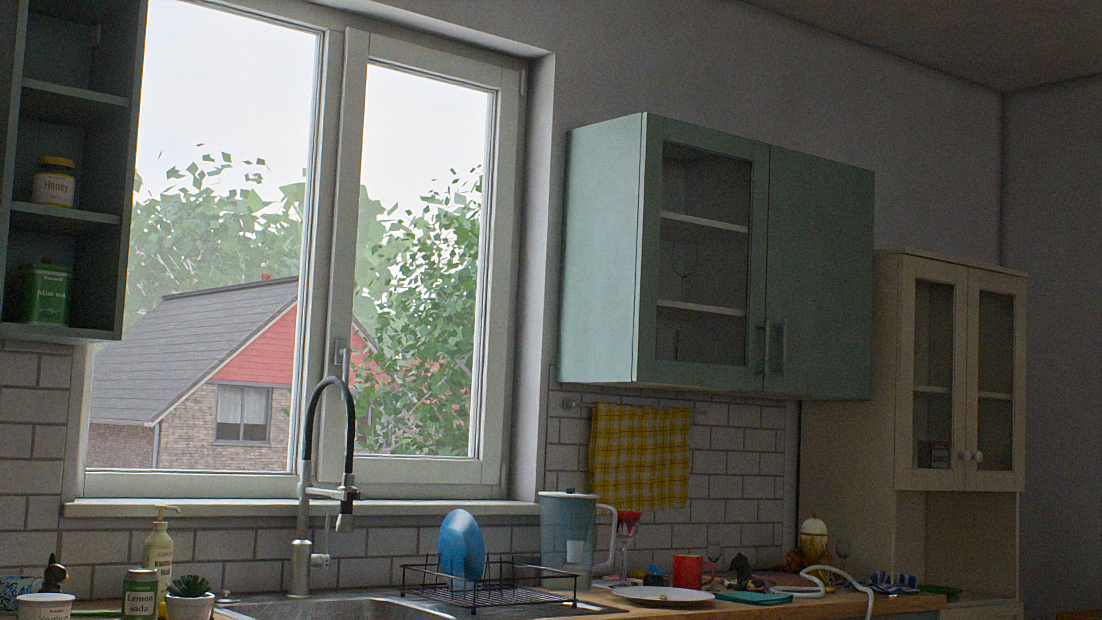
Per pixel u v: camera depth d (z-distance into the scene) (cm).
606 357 336.4
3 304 262.4
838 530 396.9
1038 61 456.0
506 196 358.9
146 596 226.9
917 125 463.8
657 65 383.8
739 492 396.1
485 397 351.2
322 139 326.0
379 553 315.6
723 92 401.1
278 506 296.2
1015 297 425.3
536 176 360.6
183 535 284.7
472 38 349.7
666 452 368.6
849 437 397.0
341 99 328.9
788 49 421.4
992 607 407.9
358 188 329.3
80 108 255.9
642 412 363.4
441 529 301.0
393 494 333.9
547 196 355.6
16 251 264.5
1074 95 474.7
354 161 329.0
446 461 342.1
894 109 455.7
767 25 415.5
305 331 322.8
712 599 323.5
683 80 390.3
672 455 370.9
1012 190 491.5
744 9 409.0
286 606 282.9
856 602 333.6
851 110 440.5
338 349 322.2
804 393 366.5
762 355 356.2
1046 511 467.5
